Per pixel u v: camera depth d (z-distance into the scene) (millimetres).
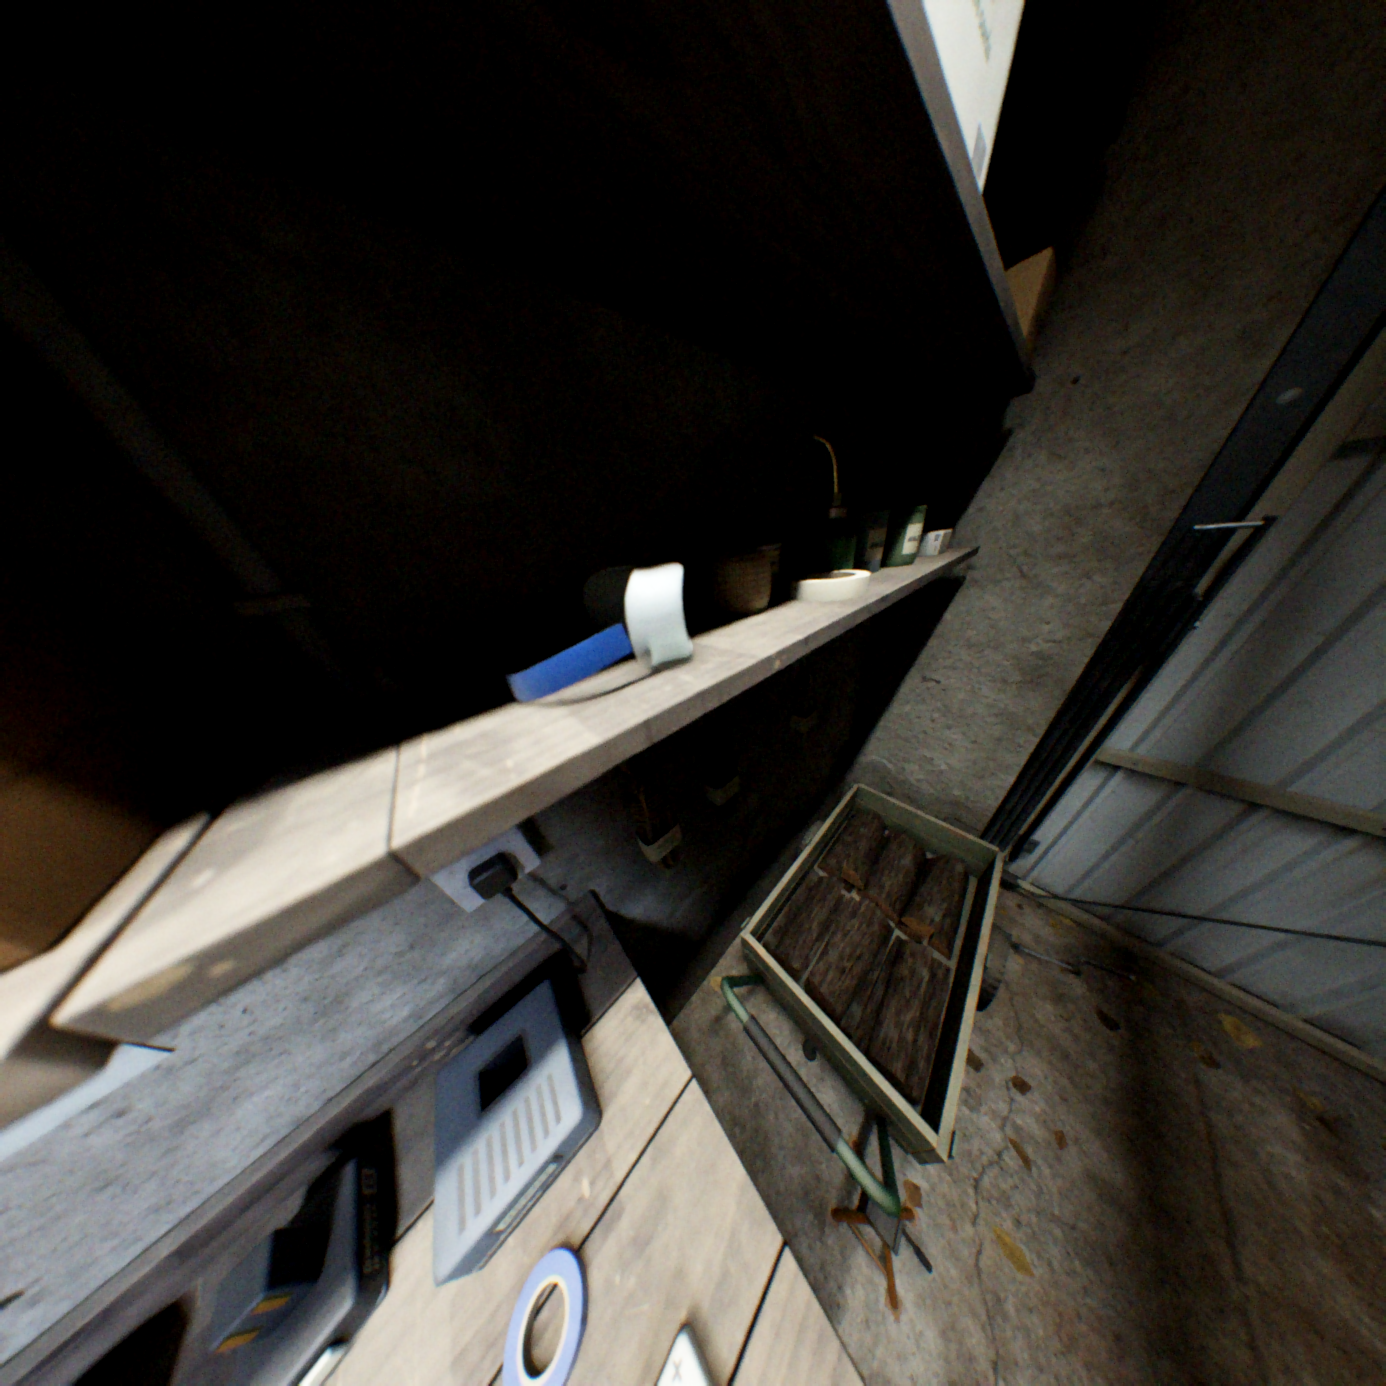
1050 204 564
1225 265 484
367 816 120
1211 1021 837
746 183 196
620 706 182
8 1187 207
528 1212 291
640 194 195
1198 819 787
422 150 162
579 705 189
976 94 237
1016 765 976
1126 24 357
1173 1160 670
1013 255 612
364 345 201
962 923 934
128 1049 223
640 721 166
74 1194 228
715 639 284
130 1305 254
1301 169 427
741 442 439
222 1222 280
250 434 184
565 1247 276
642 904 631
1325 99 404
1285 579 572
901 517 548
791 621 313
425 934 346
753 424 444
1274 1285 557
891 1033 669
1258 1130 690
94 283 145
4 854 85
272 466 192
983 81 238
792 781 1024
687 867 713
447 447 241
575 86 147
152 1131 246
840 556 450
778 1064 499
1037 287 487
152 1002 79
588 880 500
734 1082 831
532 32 130
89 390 142
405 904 322
